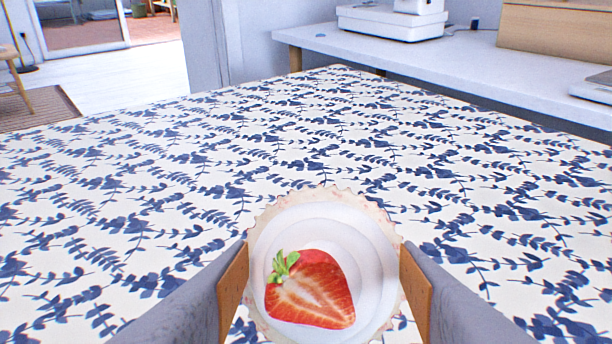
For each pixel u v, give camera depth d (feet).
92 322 1.306
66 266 1.540
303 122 2.691
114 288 1.433
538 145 2.294
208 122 2.742
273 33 5.174
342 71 3.703
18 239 1.694
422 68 3.512
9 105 10.902
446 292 0.377
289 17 5.654
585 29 3.457
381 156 2.237
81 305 1.370
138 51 16.170
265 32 5.531
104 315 1.329
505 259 1.500
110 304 1.369
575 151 2.218
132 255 1.584
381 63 3.867
